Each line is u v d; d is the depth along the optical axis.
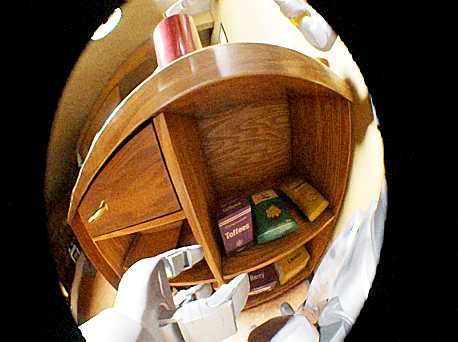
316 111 0.264
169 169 0.163
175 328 0.050
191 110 0.226
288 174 0.598
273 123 0.493
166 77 0.095
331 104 0.168
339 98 0.114
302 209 0.340
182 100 0.126
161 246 0.476
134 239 0.548
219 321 0.052
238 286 0.080
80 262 1.106
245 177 0.610
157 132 0.139
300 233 0.309
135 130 0.126
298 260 0.454
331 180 0.272
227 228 0.303
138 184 0.167
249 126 0.503
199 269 0.354
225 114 0.478
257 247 0.349
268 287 0.473
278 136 0.520
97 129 1.282
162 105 0.110
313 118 0.298
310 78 0.086
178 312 0.056
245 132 0.515
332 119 0.190
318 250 0.381
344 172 0.188
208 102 0.211
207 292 0.150
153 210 0.189
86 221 0.204
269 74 0.099
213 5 0.502
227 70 0.098
